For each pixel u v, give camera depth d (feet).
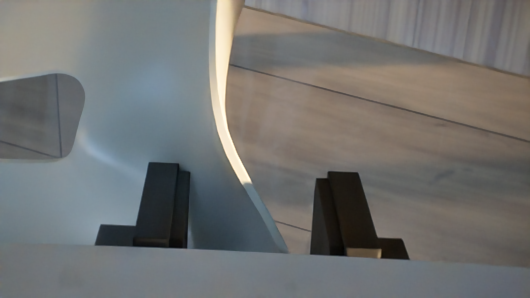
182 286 0.464
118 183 0.766
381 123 4.220
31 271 0.472
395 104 4.160
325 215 0.680
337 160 4.371
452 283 0.483
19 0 0.806
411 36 1.069
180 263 0.486
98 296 0.452
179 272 0.477
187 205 0.705
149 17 0.751
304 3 1.091
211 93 0.707
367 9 1.071
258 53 4.256
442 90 4.064
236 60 4.305
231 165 0.706
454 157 4.184
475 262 4.383
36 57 0.787
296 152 4.419
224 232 0.741
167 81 0.743
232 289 0.463
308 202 4.519
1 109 4.841
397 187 4.337
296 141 4.393
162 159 0.750
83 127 0.752
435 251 4.423
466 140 4.131
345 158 4.353
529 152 4.066
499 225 4.262
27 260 0.482
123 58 0.747
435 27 1.056
